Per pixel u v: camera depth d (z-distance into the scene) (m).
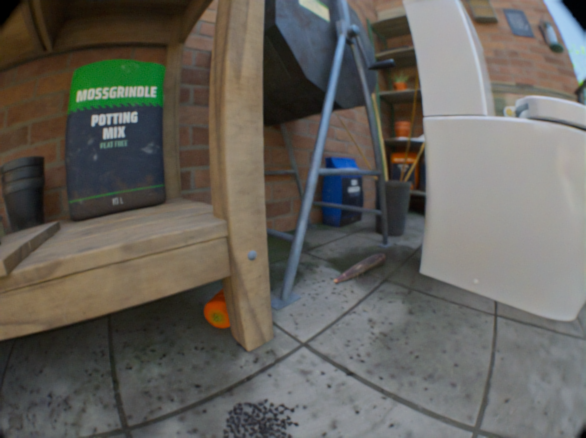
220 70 0.214
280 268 0.625
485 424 0.116
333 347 0.322
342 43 0.421
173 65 0.471
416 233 0.931
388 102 1.419
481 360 0.221
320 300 0.462
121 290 0.183
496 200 0.315
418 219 1.222
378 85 1.280
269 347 0.327
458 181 0.383
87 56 0.302
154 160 0.413
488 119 0.278
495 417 0.117
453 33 0.258
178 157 0.570
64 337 0.245
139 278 0.197
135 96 0.337
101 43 0.294
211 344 0.326
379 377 0.248
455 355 0.252
